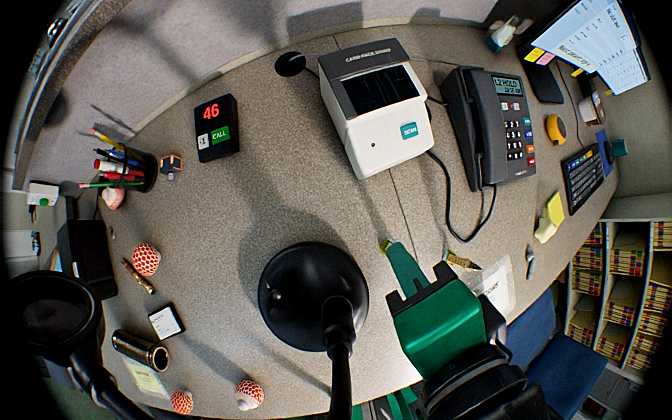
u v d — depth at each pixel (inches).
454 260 12.41
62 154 6.02
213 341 12.48
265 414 12.39
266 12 9.55
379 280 13.29
